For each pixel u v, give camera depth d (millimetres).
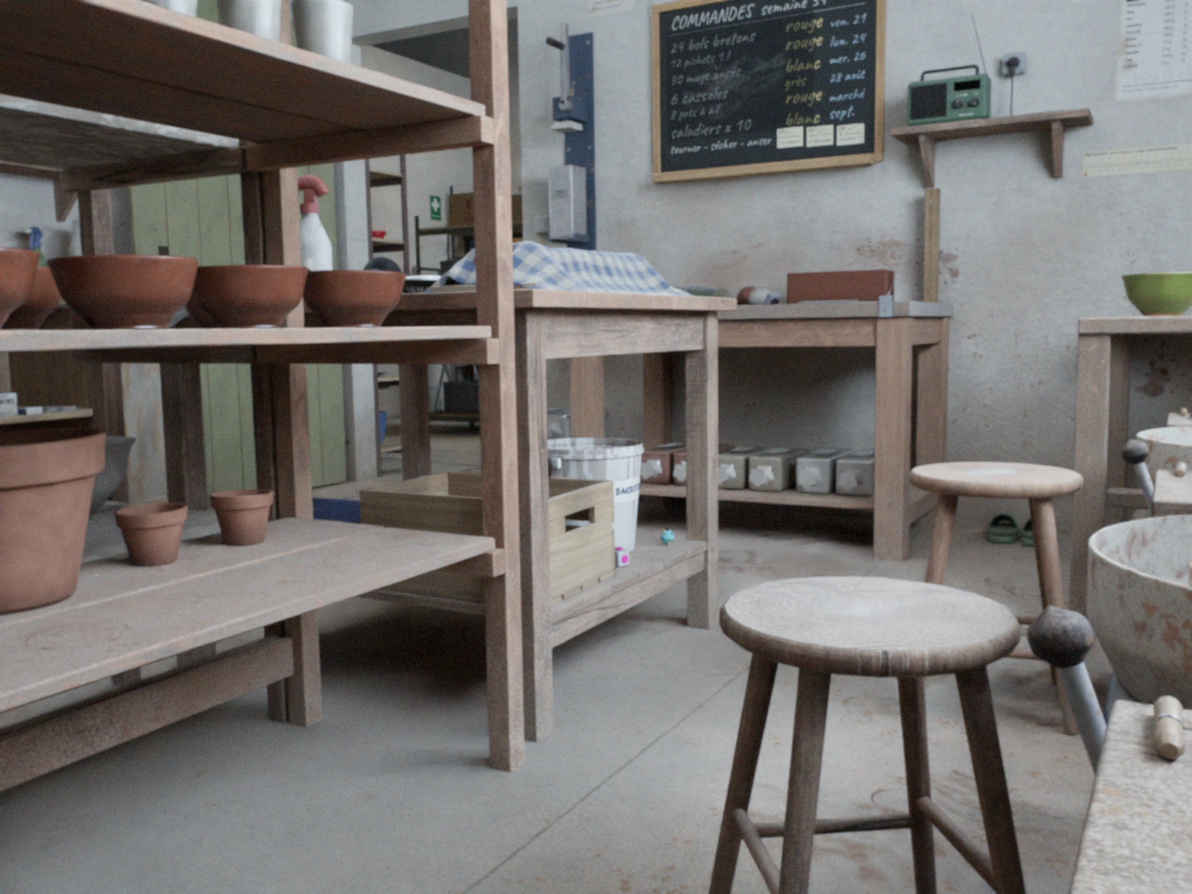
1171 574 1126
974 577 3088
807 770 1044
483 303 1706
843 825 1290
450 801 1673
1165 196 3476
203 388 4505
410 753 1866
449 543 1687
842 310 3301
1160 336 3524
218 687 1838
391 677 2277
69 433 1456
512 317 1728
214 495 1716
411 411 2962
